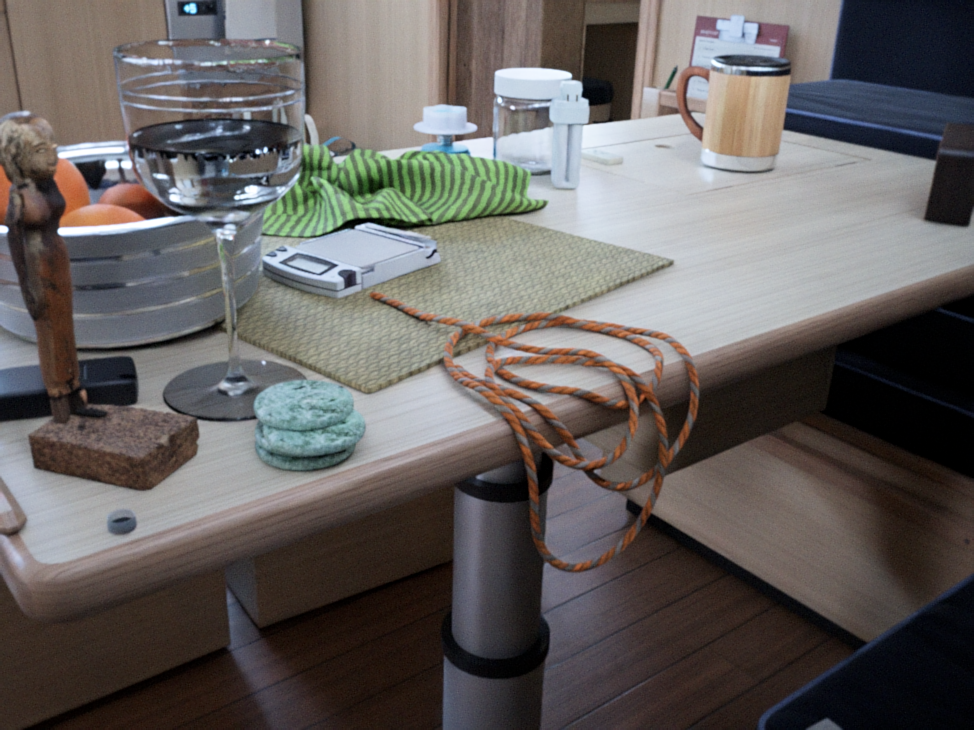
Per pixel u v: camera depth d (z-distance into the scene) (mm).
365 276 708
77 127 3062
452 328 649
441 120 1103
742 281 764
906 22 1684
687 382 619
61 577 408
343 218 818
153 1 3075
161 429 482
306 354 604
